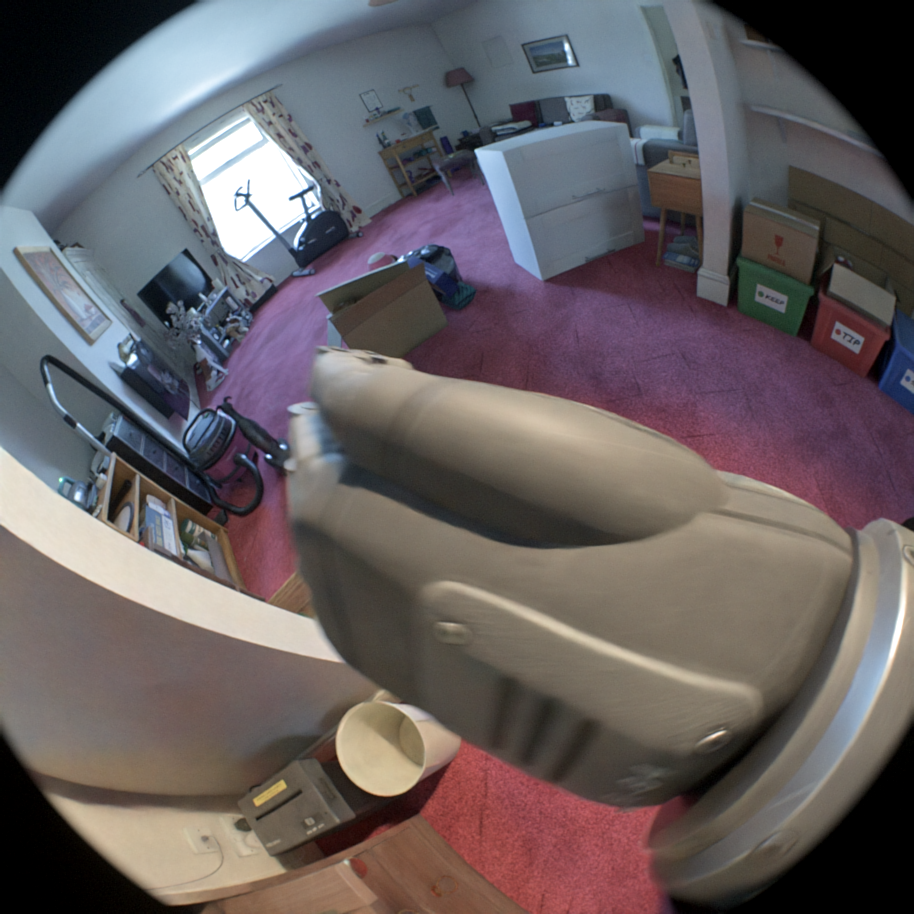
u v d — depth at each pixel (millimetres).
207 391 2862
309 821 486
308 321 2679
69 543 256
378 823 724
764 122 659
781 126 576
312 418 83
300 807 519
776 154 753
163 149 1965
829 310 808
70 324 1174
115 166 1642
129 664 327
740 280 1113
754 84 516
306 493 55
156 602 349
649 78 1918
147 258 2597
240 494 1784
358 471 51
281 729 656
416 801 750
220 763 569
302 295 3156
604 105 2514
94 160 1176
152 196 2231
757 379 1057
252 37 1107
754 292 1093
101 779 308
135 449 1385
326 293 1597
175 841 350
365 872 217
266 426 2037
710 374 1153
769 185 925
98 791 289
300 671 592
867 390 791
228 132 2406
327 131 3037
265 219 2922
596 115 2338
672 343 1294
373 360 93
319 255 3538
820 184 662
